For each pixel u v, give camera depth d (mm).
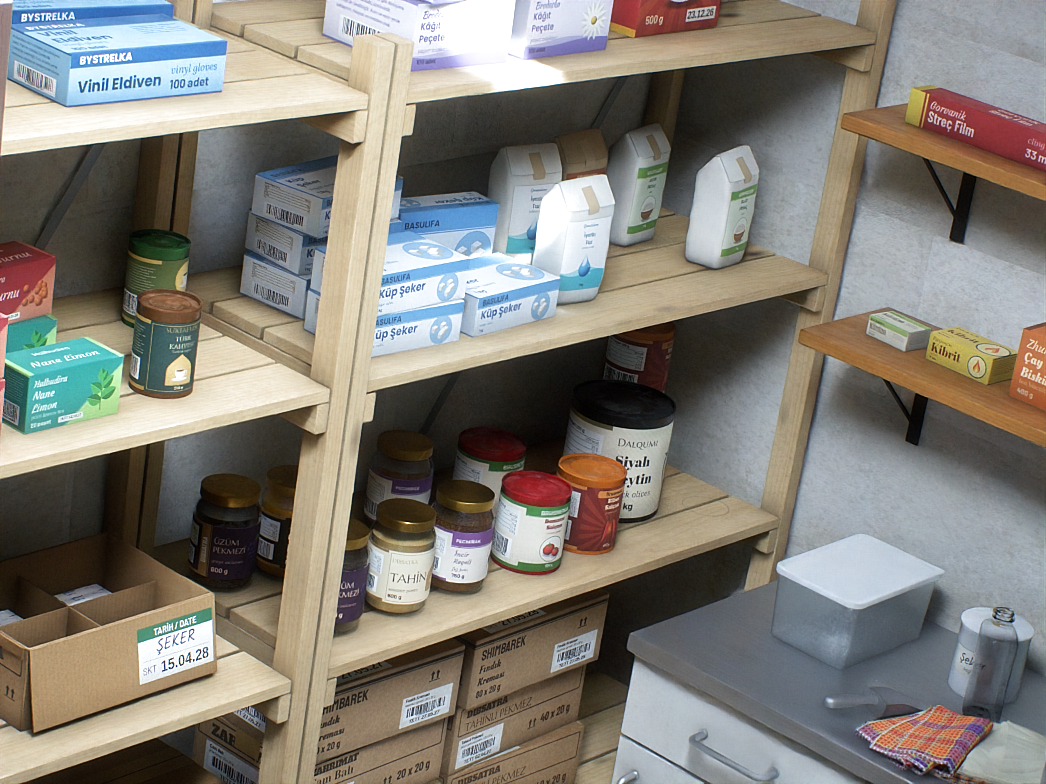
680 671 3721
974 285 3814
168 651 3245
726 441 4181
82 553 3385
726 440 4181
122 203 3392
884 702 3620
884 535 4001
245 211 3558
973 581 3904
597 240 3602
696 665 3706
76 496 3514
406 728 3631
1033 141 3511
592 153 3799
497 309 3459
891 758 3525
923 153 3568
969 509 3887
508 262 3572
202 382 3156
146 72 2894
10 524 3443
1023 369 3601
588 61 3372
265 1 3419
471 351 3391
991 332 3808
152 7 3062
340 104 3037
